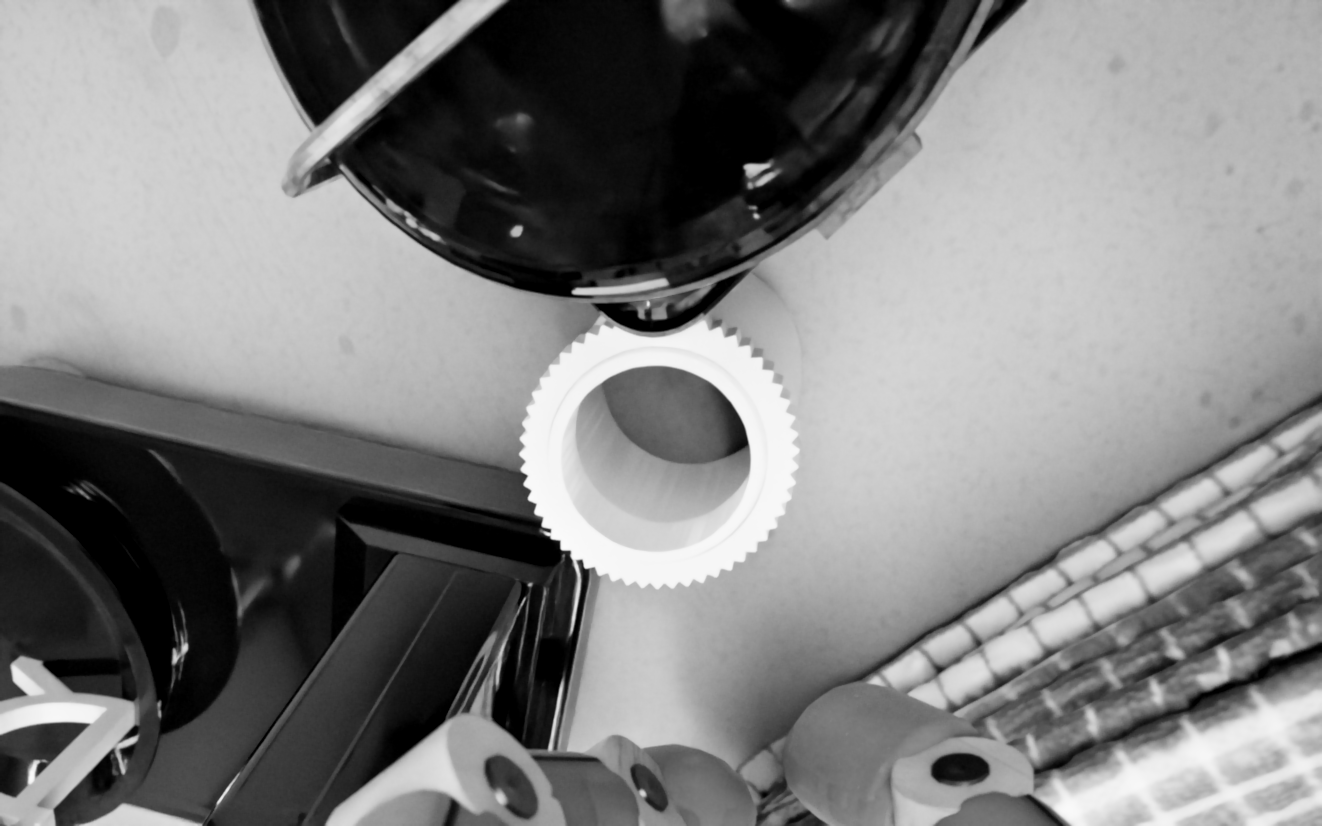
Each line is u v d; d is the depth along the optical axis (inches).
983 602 10.67
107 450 10.48
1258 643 7.76
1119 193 8.72
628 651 11.91
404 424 11.19
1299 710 7.46
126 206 10.75
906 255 9.30
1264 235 8.63
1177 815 8.13
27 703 10.82
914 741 4.94
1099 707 8.34
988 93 8.59
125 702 11.00
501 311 10.37
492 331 10.49
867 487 10.38
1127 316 9.14
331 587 10.65
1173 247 8.81
